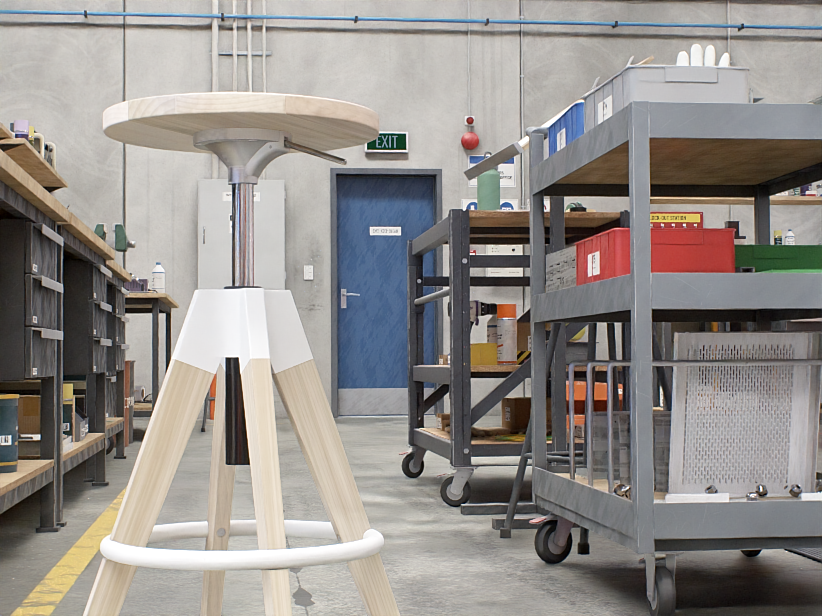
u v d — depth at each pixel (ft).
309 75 40.303
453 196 40.623
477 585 10.098
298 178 40.164
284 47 40.254
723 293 8.523
